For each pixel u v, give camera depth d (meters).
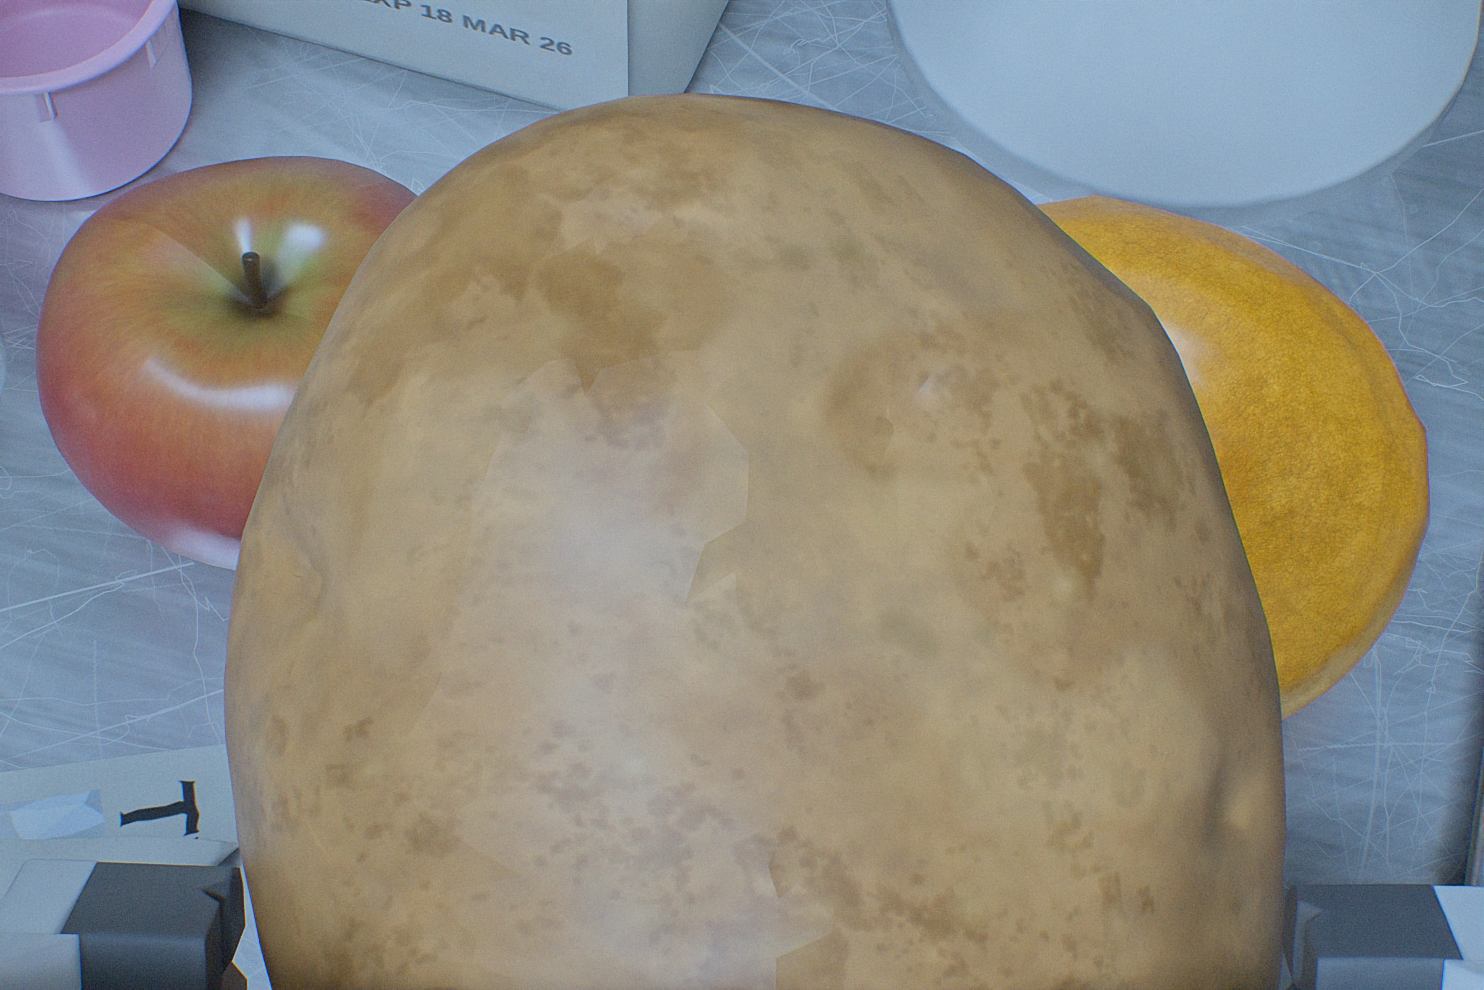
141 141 0.618
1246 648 0.261
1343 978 0.248
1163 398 0.257
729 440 0.238
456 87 0.639
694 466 0.238
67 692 0.584
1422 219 0.631
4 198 0.627
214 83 0.639
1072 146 0.621
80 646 0.587
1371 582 0.563
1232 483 0.570
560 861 0.235
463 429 0.240
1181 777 0.249
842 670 0.239
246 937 0.565
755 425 0.239
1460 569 0.599
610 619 0.236
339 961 0.243
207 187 0.557
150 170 0.630
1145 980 0.247
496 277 0.247
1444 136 0.639
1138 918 0.246
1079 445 0.249
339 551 0.245
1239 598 0.261
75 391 0.547
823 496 0.240
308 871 0.244
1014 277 0.253
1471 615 0.595
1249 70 0.613
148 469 0.545
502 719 0.237
